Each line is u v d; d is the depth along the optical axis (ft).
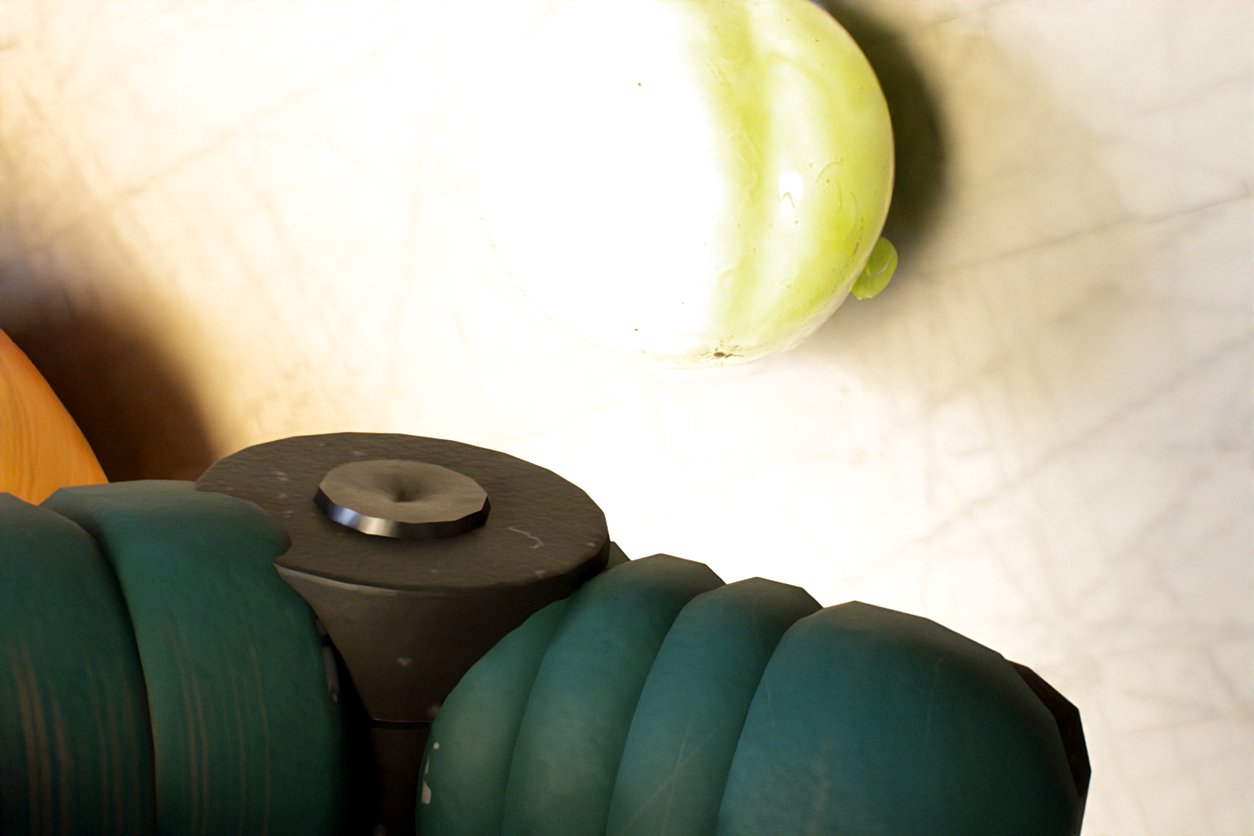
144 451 0.962
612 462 0.886
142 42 0.920
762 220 0.750
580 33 0.756
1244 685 0.816
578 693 0.325
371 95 0.889
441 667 0.327
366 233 0.903
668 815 0.320
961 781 0.317
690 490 0.877
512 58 0.786
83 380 0.965
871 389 0.842
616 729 0.323
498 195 0.768
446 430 0.909
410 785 0.331
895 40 0.811
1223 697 0.820
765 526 0.869
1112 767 0.841
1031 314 0.815
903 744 0.317
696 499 0.877
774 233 0.752
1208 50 0.774
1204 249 0.788
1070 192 0.801
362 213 0.901
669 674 0.324
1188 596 0.817
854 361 0.842
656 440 0.877
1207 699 0.822
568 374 0.885
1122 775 0.840
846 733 0.318
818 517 0.861
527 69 0.767
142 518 0.327
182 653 0.316
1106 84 0.788
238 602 0.321
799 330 0.777
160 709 0.314
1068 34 0.789
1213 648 0.818
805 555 0.866
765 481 0.865
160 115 0.924
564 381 0.886
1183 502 0.810
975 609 0.846
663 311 0.756
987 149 0.808
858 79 0.766
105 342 0.957
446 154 0.883
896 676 0.323
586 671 0.326
